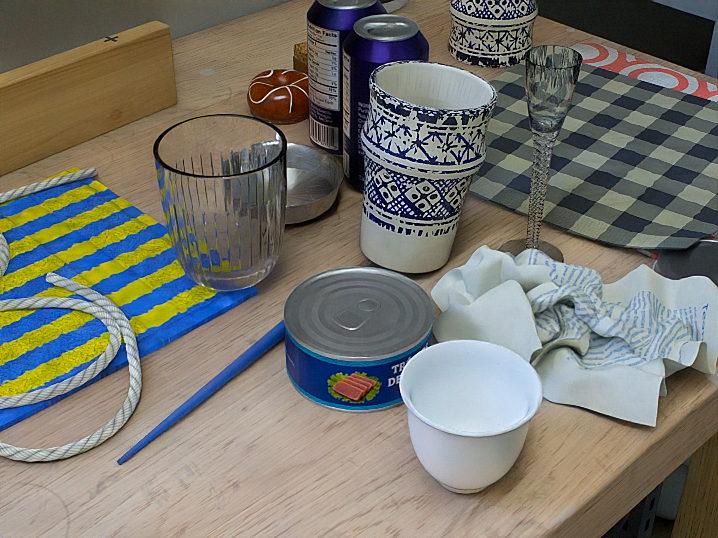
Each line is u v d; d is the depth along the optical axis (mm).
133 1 970
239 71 957
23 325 650
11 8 889
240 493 545
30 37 913
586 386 589
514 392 546
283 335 642
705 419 626
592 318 621
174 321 654
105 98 844
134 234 733
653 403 570
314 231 744
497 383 554
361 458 566
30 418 589
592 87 925
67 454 560
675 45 1733
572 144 841
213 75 950
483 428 565
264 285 692
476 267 640
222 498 542
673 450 608
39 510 535
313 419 590
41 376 612
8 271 696
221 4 1043
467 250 727
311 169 796
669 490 1494
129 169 813
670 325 630
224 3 1045
